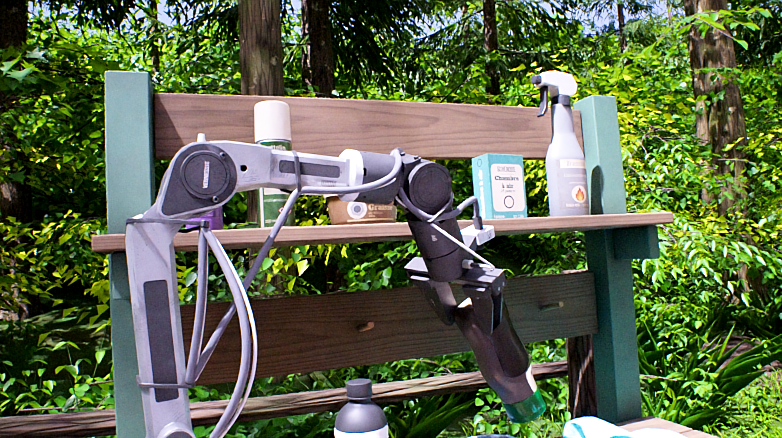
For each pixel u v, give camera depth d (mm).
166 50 15776
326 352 845
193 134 803
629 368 998
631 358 1001
